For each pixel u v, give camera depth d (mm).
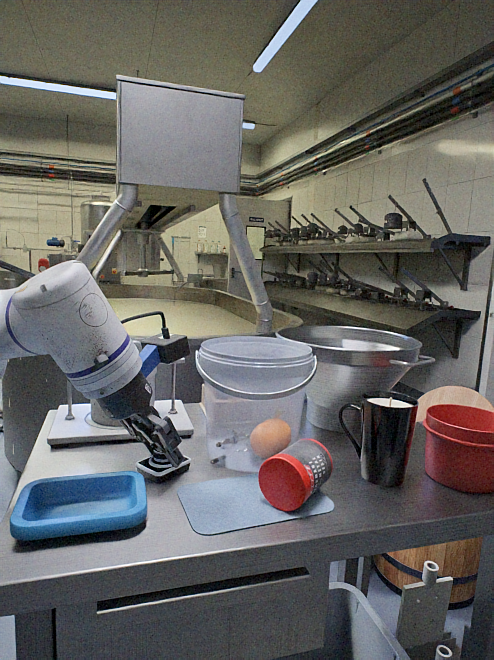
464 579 1579
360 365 816
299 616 613
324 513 616
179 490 657
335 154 5423
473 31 3427
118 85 1718
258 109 6443
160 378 1917
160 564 507
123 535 549
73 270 545
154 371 868
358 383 850
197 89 1796
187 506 615
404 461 696
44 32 4464
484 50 3186
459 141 3569
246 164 8423
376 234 4314
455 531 629
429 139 3910
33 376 2013
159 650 559
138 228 4354
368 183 4855
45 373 1973
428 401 1845
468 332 3483
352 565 1193
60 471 702
